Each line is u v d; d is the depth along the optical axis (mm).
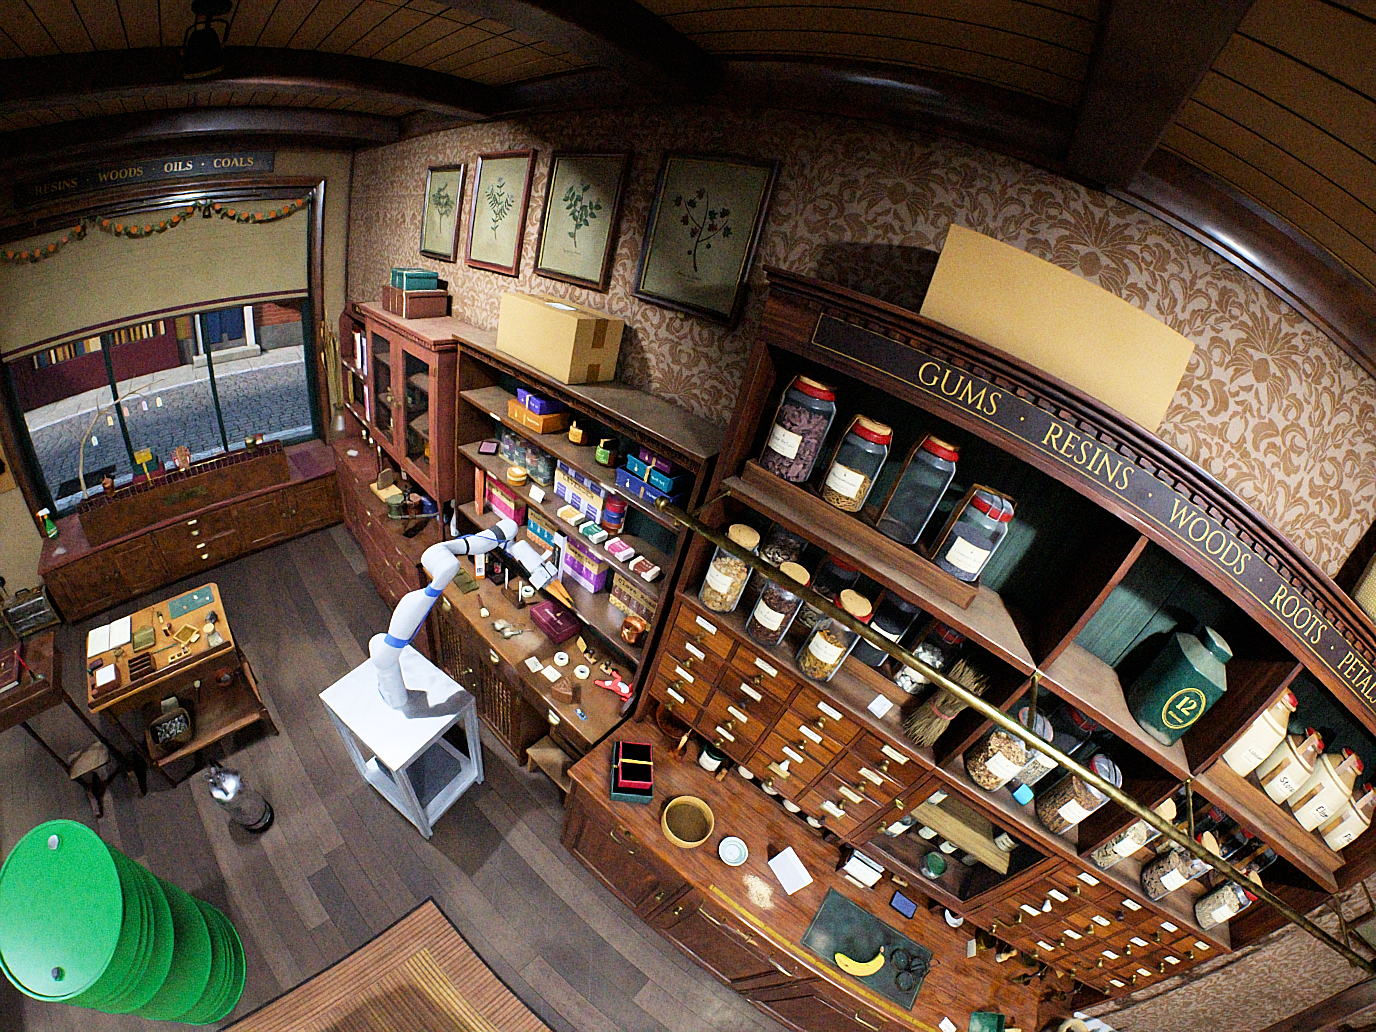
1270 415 419
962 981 895
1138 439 487
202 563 2476
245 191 1942
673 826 1298
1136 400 500
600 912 1677
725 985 1466
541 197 1426
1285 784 339
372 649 1362
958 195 723
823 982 991
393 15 648
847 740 1056
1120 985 583
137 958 482
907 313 657
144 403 1811
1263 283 347
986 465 862
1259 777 412
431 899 1534
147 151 1212
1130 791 653
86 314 1464
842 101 757
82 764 1054
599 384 1377
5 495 1253
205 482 2306
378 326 1953
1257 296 371
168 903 749
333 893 1403
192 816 1365
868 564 886
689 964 1535
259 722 1910
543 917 1605
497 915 1563
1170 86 179
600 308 1428
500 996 1271
